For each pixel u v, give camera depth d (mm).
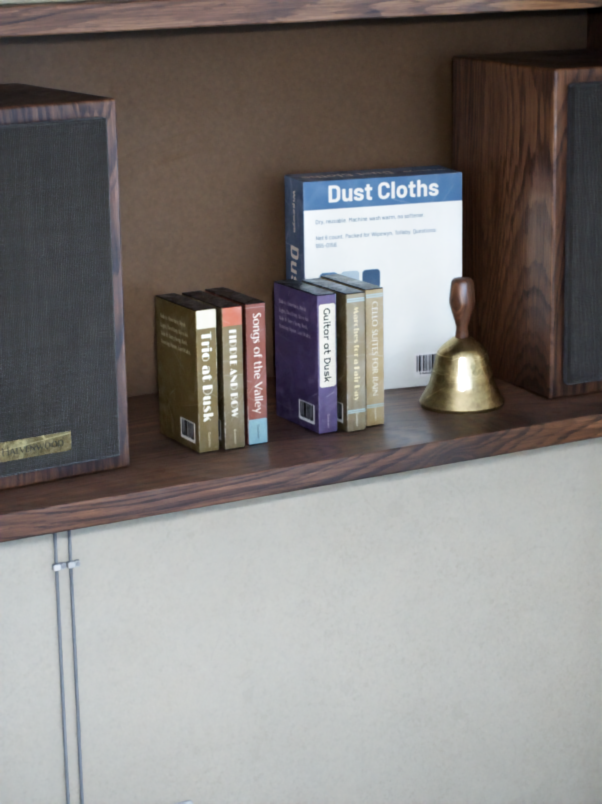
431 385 1628
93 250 1413
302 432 1562
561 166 1605
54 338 1410
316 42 1700
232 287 1710
